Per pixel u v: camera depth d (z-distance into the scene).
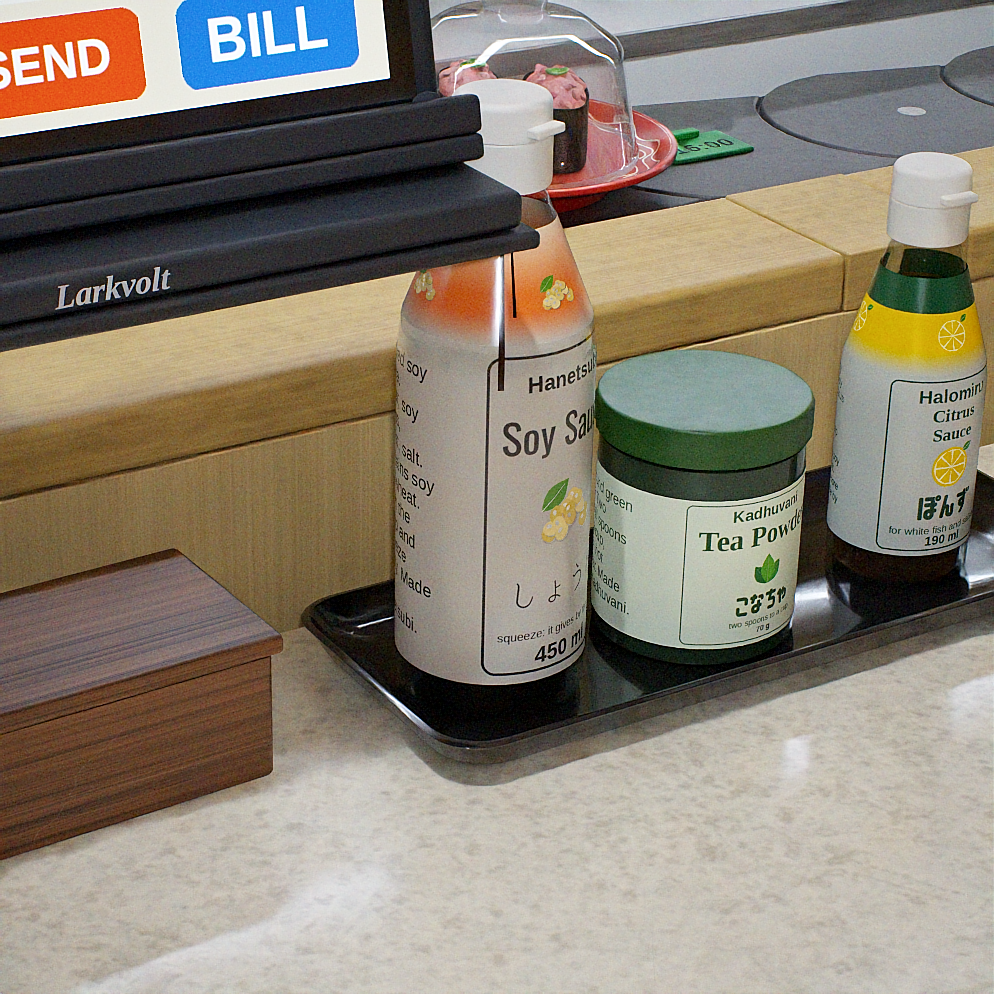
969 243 1.080
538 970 0.759
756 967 0.763
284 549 0.949
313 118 0.759
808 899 0.795
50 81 0.719
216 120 0.749
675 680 0.910
